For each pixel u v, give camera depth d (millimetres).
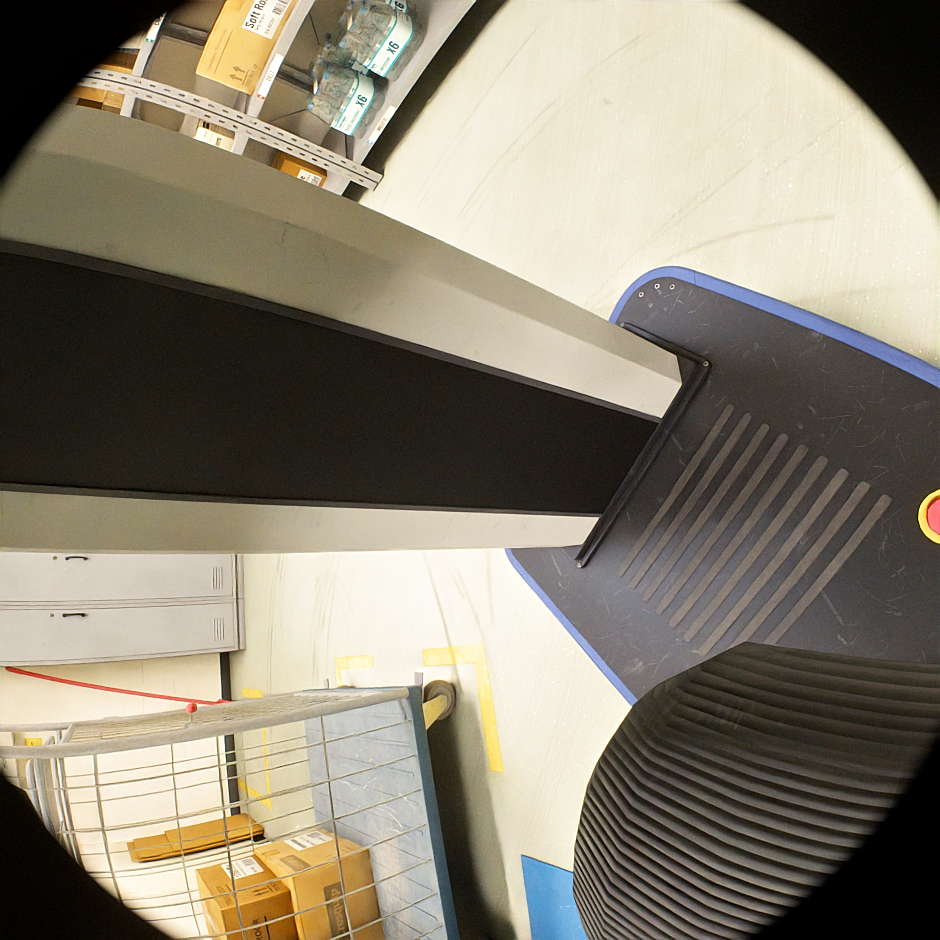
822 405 431
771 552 459
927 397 360
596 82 1004
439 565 1321
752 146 728
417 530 442
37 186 180
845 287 620
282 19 1238
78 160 185
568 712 943
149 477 288
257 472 325
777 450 461
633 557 579
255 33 1260
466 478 436
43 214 189
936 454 353
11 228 183
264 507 344
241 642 2722
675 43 842
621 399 488
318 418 326
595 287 979
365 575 1649
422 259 309
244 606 2803
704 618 504
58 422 242
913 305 549
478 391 385
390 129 1819
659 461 564
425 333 332
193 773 2665
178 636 2515
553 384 425
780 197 694
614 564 601
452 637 1251
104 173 194
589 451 510
